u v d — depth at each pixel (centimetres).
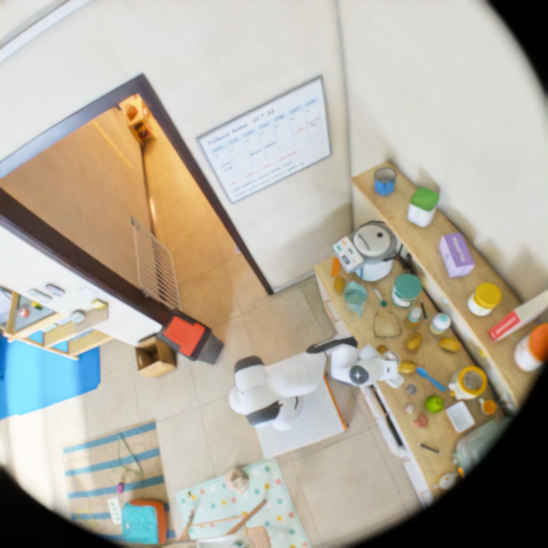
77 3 82.3
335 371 106.5
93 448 240.4
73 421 261.9
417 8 71.4
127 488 212.7
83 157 274.3
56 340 261.3
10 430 276.0
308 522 166.6
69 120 108.9
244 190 164.2
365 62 110.3
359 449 183.3
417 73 85.7
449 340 127.0
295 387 86.9
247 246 205.8
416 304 148.0
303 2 103.7
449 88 76.0
